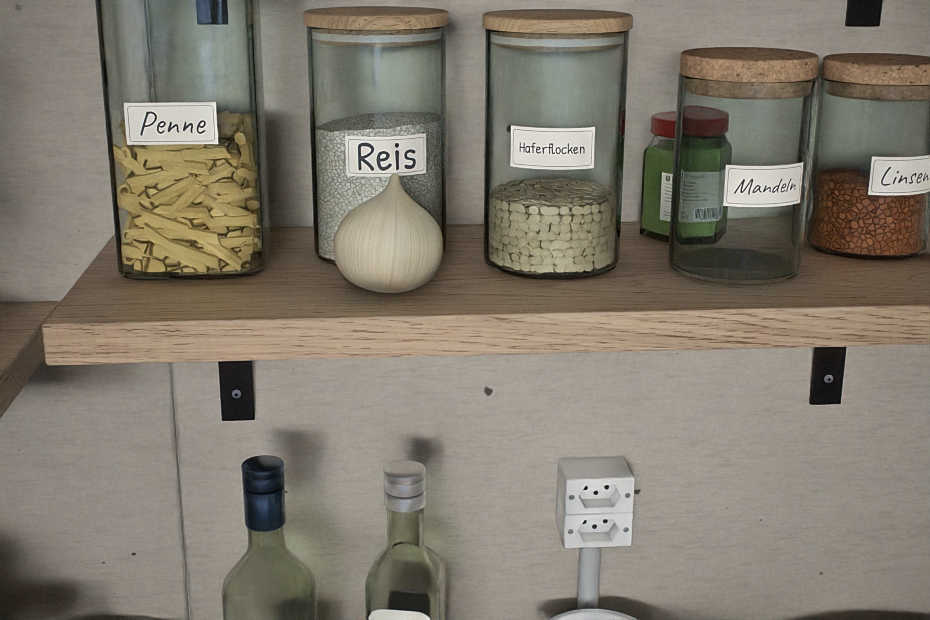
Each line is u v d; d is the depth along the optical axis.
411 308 0.798
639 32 0.990
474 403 1.076
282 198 1.008
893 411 1.110
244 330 0.776
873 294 0.831
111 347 0.773
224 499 1.085
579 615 1.101
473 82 0.991
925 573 1.164
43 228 1.000
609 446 1.099
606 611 1.103
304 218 1.014
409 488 0.962
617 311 0.794
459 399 1.074
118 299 0.816
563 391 1.079
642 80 1.002
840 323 0.806
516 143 0.837
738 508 1.128
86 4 0.950
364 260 0.793
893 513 1.142
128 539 1.090
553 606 1.144
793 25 0.998
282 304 0.806
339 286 0.846
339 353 0.786
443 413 1.076
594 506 1.066
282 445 1.074
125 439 1.061
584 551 1.108
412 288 0.813
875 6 0.991
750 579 1.151
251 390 1.048
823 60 0.915
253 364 1.049
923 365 1.099
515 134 0.835
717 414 1.097
